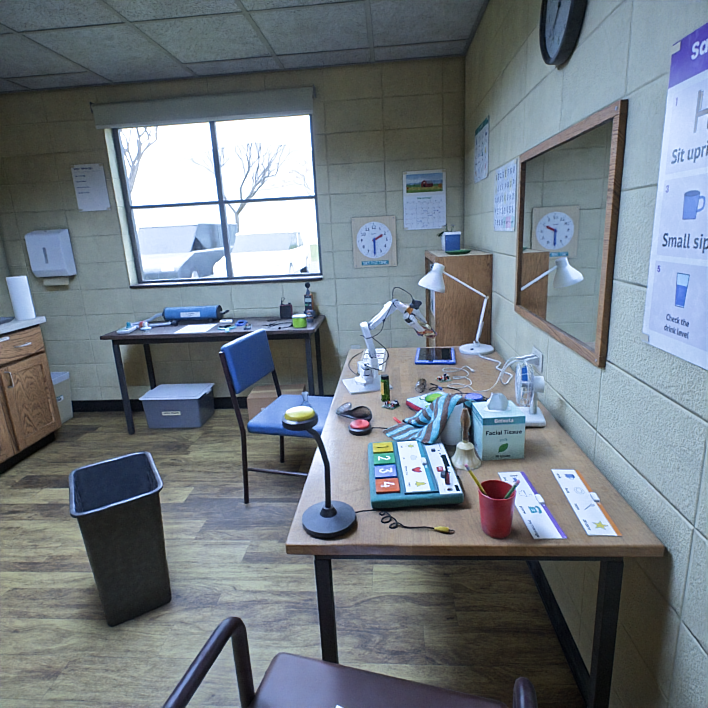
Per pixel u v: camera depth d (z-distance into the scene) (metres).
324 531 0.970
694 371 0.820
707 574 0.803
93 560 1.613
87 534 1.583
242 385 2.340
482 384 1.851
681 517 0.872
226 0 2.177
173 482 2.691
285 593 1.818
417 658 1.515
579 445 1.346
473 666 1.478
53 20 2.287
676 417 0.877
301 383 3.698
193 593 1.843
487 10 2.354
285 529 2.210
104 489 1.922
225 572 1.948
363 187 3.292
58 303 3.679
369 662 1.510
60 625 1.722
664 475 0.923
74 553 2.119
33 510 2.481
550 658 1.491
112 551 1.637
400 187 3.274
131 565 1.685
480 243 2.726
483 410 1.278
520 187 1.806
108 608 1.675
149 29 2.433
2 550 2.167
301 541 0.968
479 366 2.085
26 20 2.273
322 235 3.397
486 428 1.236
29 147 3.392
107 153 3.362
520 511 1.026
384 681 0.963
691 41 0.794
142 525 1.675
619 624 1.135
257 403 3.380
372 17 2.433
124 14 2.260
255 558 2.023
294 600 1.781
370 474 1.163
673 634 0.910
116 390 3.833
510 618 1.649
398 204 3.304
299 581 1.876
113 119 3.239
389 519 1.020
